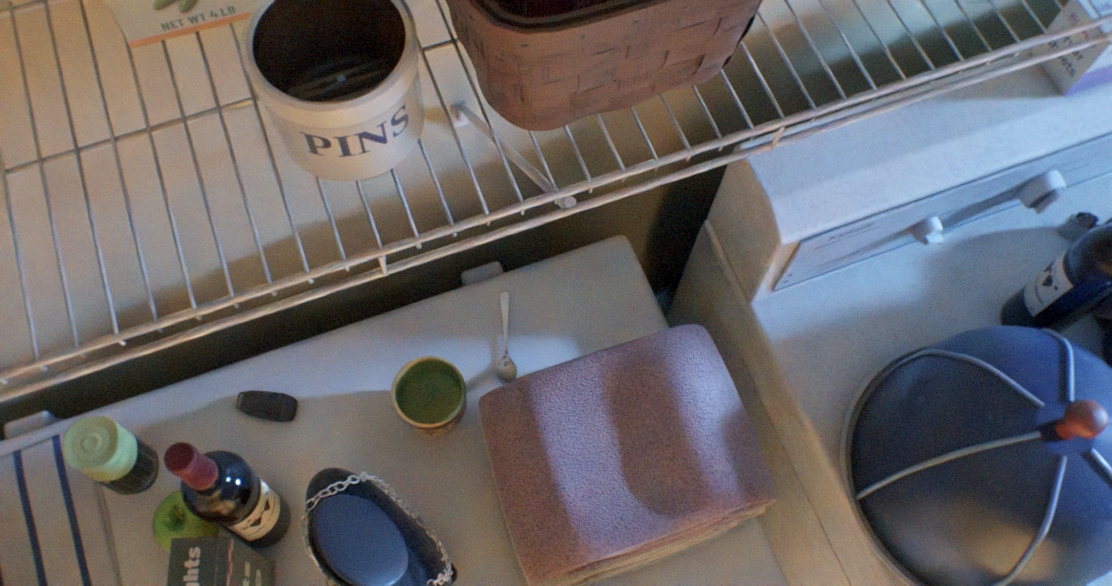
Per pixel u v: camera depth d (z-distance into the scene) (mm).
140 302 1176
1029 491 935
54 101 825
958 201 1160
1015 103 1141
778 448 1281
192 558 949
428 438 1210
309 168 644
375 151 626
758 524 1181
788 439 1239
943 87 738
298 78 668
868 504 1092
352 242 1241
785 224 1079
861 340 1211
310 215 1145
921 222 1175
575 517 981
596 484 998
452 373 1179
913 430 1006
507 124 1128
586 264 1315
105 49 795
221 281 1205
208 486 921
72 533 1146
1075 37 1099
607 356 1051
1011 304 1192
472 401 1231
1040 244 1275
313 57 666
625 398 1035
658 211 1516
